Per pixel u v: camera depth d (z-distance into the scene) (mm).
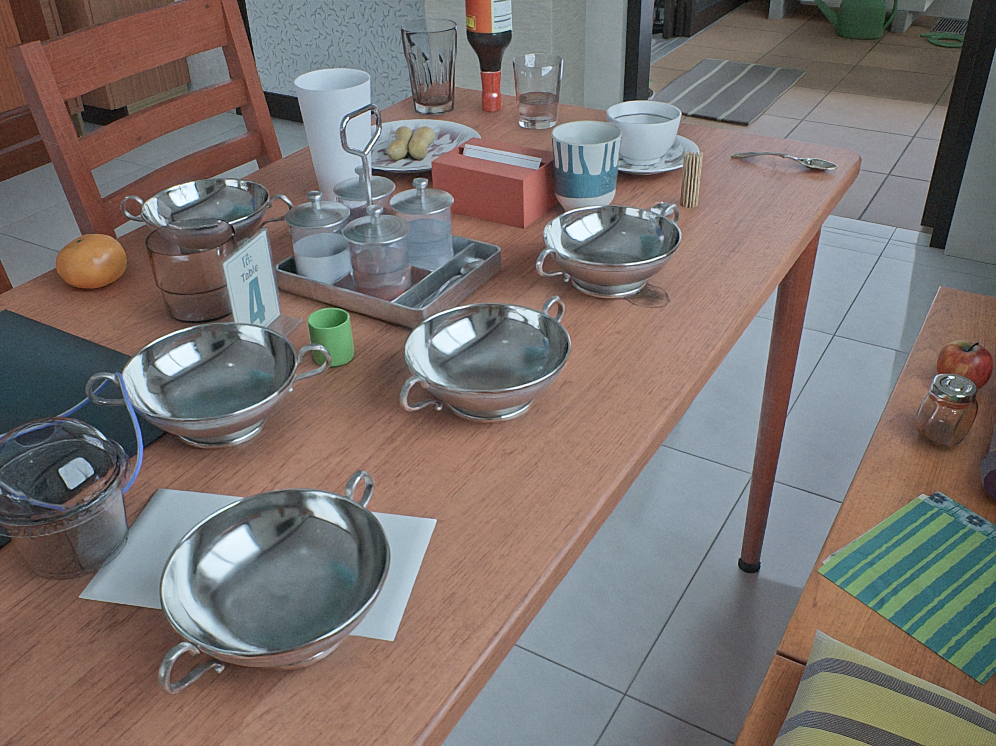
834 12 4552
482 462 753
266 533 646
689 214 1130
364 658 594
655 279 998
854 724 806
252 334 831
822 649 913
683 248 1056
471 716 1437
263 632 595
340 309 876
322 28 3434
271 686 579
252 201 1109
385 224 928
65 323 953
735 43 4503
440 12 2865
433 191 999
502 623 615
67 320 958
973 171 2508
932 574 1064
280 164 1300
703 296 965
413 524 692
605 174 1081
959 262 2611
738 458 1932
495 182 1097
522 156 1132
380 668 588
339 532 642
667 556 1706
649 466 1918
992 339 1475
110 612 632
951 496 1178
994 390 1362
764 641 1542
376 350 895
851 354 2241
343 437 784
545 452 761
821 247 2708
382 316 933
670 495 1843
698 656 1520
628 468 745
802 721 828
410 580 647
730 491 1848
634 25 2823
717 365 895
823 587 1058
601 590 1643
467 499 716
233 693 575
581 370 858
